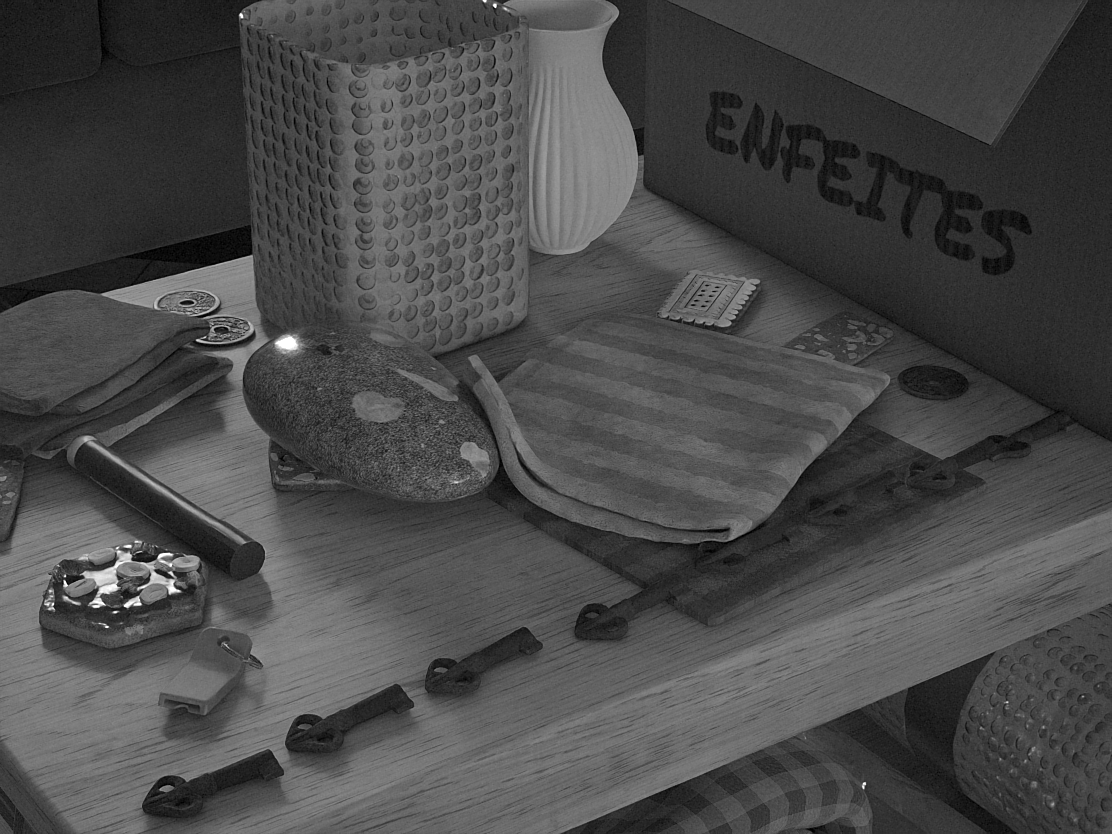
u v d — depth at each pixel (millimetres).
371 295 1364
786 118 1365
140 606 1053
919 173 1283
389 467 1124
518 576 1101
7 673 1030
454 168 2706
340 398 1147
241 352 1300
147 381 1229
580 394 1232
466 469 1127
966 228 1263
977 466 1193
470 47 2652
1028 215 1221
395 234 1438
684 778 1104
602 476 1157
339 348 1179
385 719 1002
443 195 2904
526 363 1262
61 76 2360
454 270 1394
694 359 1268
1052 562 1146
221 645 1028
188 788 949
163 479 1178
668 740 1087
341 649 1048
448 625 1065
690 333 1304
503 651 1035
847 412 1216
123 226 2493
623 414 1213
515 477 1139
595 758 1065
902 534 1135
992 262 1253
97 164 2448
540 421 1206
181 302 1351
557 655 1044
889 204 1310
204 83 2481
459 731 995
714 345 1291
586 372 1253
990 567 1120
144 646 1049
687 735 1093
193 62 2466
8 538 1128
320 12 2498
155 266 2720
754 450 1179
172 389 1229
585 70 1360
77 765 973
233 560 1089
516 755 990
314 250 1417
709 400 1226
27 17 2315
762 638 1057
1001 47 1094
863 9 1158
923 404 1251
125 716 1003
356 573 1103
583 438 1190
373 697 1000
